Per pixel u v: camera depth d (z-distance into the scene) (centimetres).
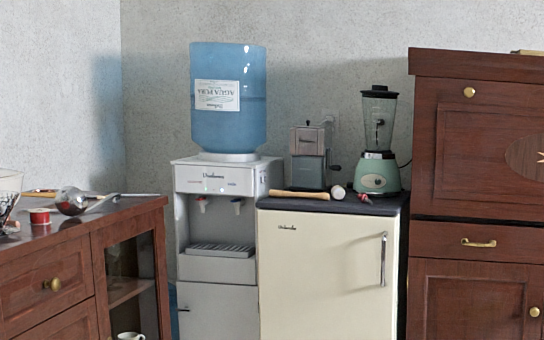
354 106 269.2
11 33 195.8
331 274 232.8
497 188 233.6
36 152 213.7
